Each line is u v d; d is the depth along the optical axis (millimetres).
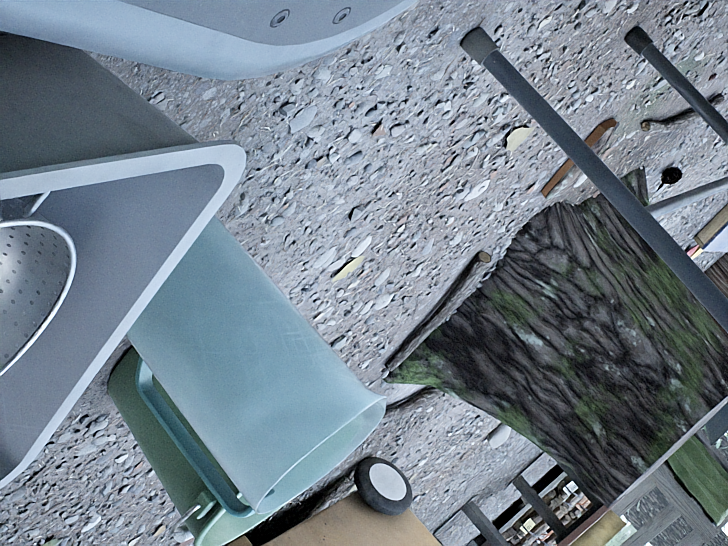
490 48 1310
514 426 2394
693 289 1239
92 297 885
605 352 2269
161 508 2044
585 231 2330
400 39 1213
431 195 1702
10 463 962
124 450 1660
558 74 1658
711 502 8467
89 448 1548
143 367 1216
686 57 2057
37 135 697
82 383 920
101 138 730
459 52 1346
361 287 1818
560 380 2327
